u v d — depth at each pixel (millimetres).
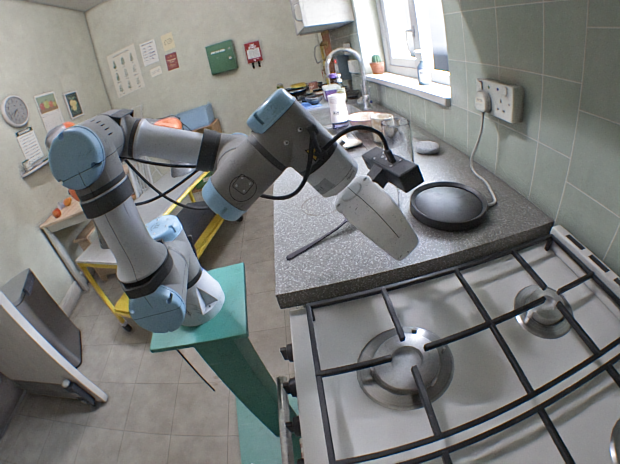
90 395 1123
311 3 1422
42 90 1739
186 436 1031
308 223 657
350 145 1004
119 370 1373
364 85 1427
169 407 1168
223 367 662
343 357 409
